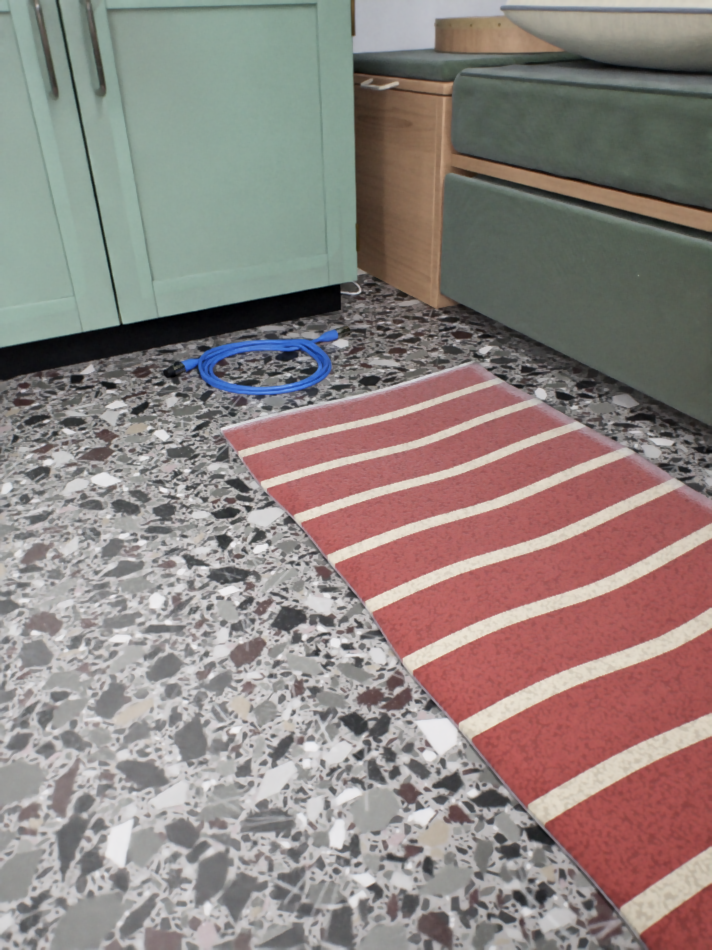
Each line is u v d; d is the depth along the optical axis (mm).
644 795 547
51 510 903
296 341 1301
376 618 714
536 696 628
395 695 646
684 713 611
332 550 805
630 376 1058
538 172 1153
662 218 969
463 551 799
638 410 1084
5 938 483
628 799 545
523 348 1290
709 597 728
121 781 580
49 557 824
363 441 1008
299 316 1440
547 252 1141
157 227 1191
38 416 1117
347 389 1169
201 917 491
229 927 486
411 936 478
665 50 949
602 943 472
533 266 1177
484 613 715
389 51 1574
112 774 586
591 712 612
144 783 578
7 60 1000
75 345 1265
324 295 1445
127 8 1031
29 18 984
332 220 1318
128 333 1298
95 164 1100
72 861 526
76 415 1117
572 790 552
